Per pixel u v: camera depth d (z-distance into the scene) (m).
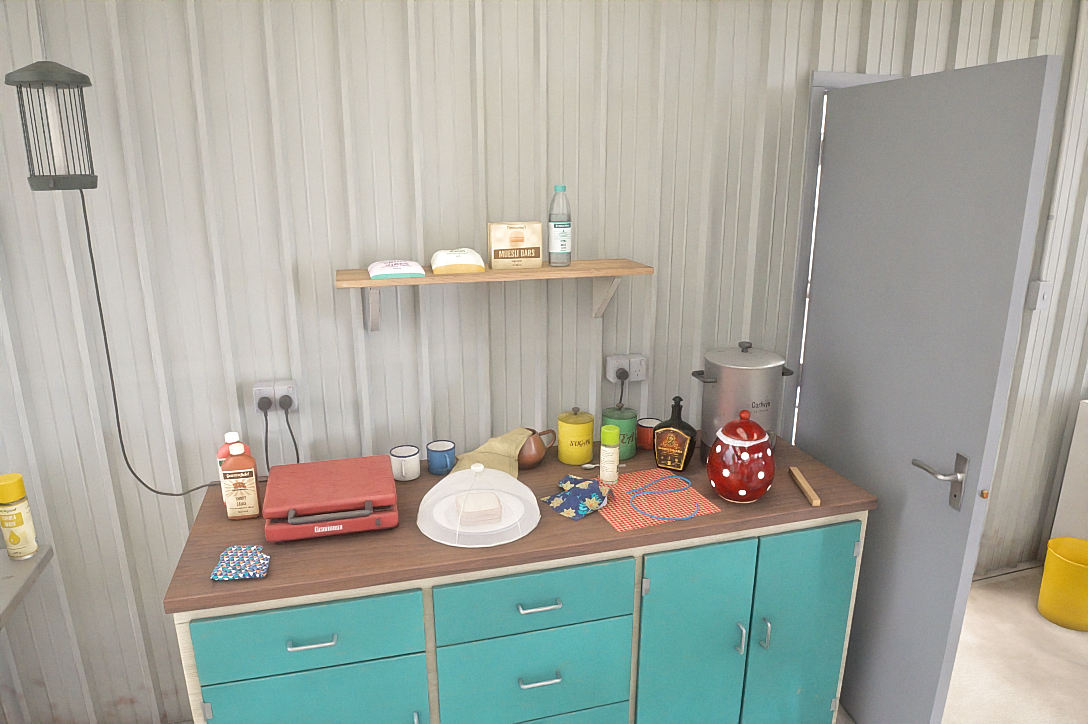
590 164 2.200
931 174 1.849
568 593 1.753
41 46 1.718
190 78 1.848
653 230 2.287
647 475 2.100
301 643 1.596
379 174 2.042
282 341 2.091
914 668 1.997
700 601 1.872
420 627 1.667
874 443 2.156
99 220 1.877
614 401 2.434
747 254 2.427
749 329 2.477
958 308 1.778
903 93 1.939
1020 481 3.091
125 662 2.214
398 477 2.062
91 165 1.663
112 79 1.800
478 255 2.003
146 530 2.125
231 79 1.876
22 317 1.886
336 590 1.585
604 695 1.869
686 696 1.949
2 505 1.587
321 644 1.575
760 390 2.010
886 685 2.130
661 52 2.141
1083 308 2.927
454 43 2.003
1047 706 2.349
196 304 1.998
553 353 2.331
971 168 1.707
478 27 1.985
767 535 1.888
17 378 1.898
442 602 1.665
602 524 1.817
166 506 2.123
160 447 2.074
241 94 1.892
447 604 1.670
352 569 1.612
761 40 2.242
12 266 1.848
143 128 1.849
